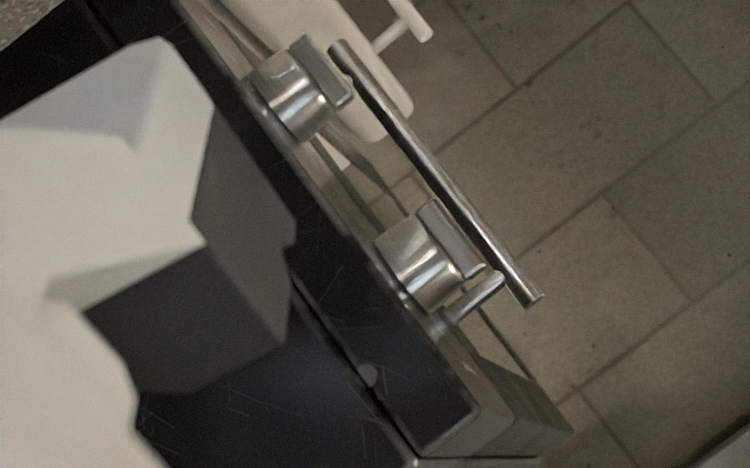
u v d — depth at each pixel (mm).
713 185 1904
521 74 1991
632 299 1904
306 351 521
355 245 525
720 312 1875
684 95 1932
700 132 1919
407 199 2000
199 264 72
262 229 80
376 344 516
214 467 522
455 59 2017
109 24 563
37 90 564
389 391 512
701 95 1927
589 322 1913
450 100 2009
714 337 1872
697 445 1855
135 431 531
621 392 1888
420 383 510
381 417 511
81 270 55
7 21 492
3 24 492
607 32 1971
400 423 510
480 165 1983
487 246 649
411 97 2023
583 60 1973
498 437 619
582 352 1908
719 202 1898
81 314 73
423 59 2028
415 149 664
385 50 2044
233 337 74
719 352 1867
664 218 1912
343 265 524
